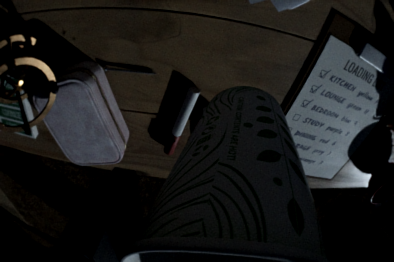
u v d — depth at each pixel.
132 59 0.319
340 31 0.279
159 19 0.283
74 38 0.291
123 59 0.318
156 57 0.318
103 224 0.057
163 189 0.087
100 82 0.315
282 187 0.072
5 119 0.365
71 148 0.357
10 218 2.765
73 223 0.059
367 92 0.341
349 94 0.345
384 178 0.424
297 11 0.271
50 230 2.765
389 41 0.280
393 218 2.745
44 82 0.291
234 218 0.059
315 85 0.337
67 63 0.316
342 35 0.283
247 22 0.293
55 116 0.313
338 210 0.075
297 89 0.345
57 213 2.295
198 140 0.103
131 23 0.284
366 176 0.511
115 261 0.064
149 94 0.357
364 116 0.375
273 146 0.091
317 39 0.295
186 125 0.396
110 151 0.359
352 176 0.505
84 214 0.062
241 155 0.083
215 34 0.297
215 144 0.092
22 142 0.430
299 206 0.068
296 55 0.313
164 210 0.070
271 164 0.081
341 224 0.070
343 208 0.072
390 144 0.440
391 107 0.366
